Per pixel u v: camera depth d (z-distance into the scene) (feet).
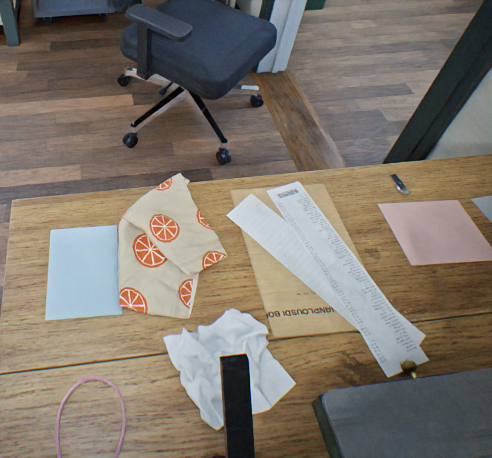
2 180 6.071
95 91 7.408
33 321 2.019
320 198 2.477
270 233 2.318
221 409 1.759
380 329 1.965
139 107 7.114
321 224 2.354
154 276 2.156
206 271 2.186
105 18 8.756
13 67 7.899
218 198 2.500
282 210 2.420
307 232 2.320
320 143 6.503
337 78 7.606
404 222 2.375
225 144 6.061
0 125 6.844
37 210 2.451
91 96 7.318
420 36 8.504
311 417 1.745
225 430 1.261
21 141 6.596
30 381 1.844
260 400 1.772
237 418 1.252
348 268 2.172
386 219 2.389
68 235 2.334
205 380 1.784
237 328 1.971
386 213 2.417
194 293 2.104
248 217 2.389
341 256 2.218
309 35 8.557
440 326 1.990
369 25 8.795
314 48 8.250
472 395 1.659
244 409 1.252
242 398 1.250
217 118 6.918
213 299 2.086
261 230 2.331
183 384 1.790
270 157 6.332
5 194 5.901
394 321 1.990
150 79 7.017
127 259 2.193
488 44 3.119
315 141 6.532
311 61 7.959
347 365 1.878
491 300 2.072
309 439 1.694
